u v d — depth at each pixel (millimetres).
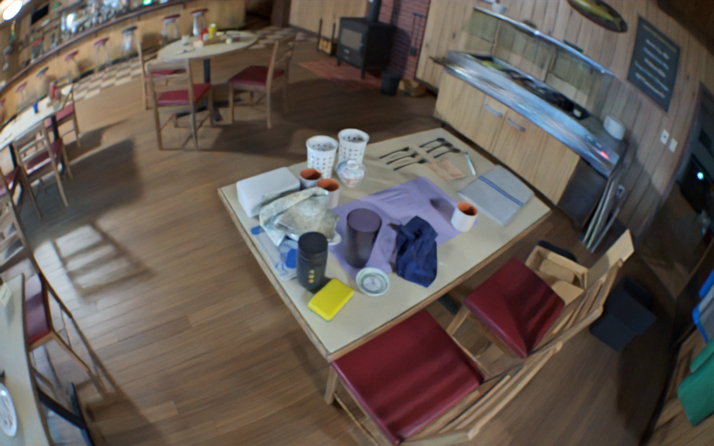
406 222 1215
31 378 466
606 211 2435
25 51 3366
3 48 1905
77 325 1349
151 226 2019
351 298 959
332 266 1034
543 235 2474
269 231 1084
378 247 1112
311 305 892
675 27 1113
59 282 1501
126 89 3712
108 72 4181
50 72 3506
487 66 2733
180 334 1527
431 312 1857
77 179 2244
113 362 1284
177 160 2575
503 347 1290
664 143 1908
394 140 1630
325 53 4925
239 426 1244
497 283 1451
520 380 728
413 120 3562
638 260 2427
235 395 1358
